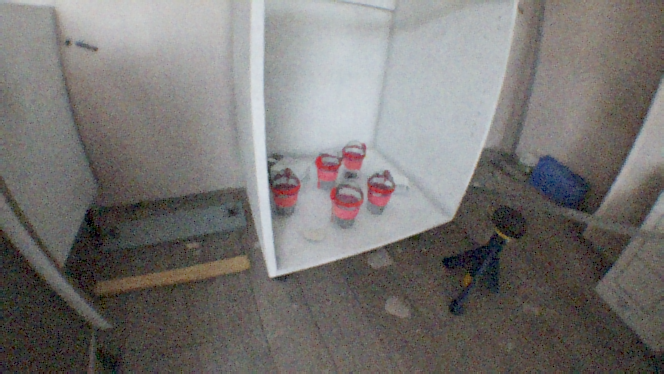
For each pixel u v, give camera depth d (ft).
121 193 2.639
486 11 1.517
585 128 3.281
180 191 3.037
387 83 3.078
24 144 1.035
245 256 2.451
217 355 1.599
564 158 3.904
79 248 2.098
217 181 3.203
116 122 2.186
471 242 2.902
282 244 2.026
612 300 1.691
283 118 2.909
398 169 3.209
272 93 2.683
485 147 5.435
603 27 2.236
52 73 1.338
